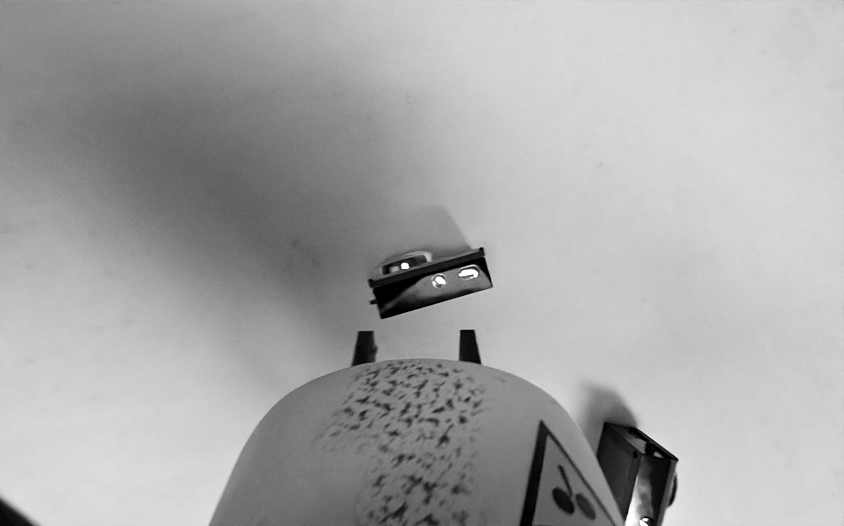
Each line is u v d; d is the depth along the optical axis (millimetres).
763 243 183
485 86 181
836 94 185
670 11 183
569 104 182
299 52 179
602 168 182
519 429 66
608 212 181
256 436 74
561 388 180
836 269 183
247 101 178
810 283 183
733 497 181
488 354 179
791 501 182
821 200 184
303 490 57
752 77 184
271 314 177
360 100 179
